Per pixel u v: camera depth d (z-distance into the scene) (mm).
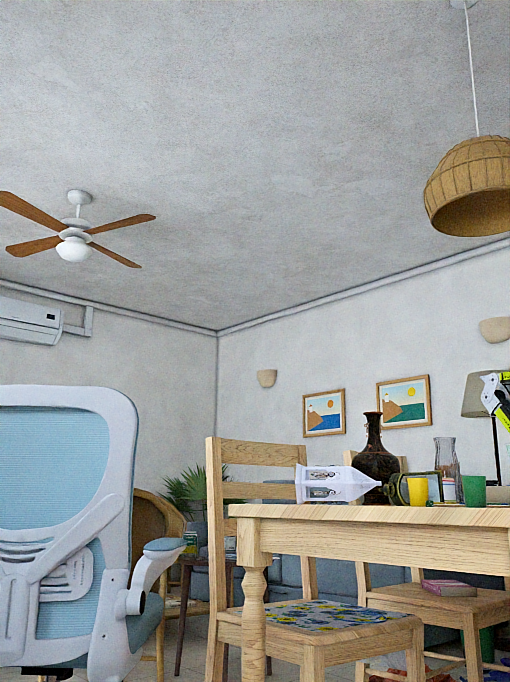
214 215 3800
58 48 2411
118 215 3816
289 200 3601
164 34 2332
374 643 1535
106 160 3200
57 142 3044
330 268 4638
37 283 5034
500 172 1748
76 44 2389
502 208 2058
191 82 2597
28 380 4976
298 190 3484
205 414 6117
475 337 4162
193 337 6202
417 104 2723
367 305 4946
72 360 5268
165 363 5911
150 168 3272
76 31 2323
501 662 2810
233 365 6138
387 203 3624
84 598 1360
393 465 1531
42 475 1403
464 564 1063
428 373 4391
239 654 3087
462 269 4338
